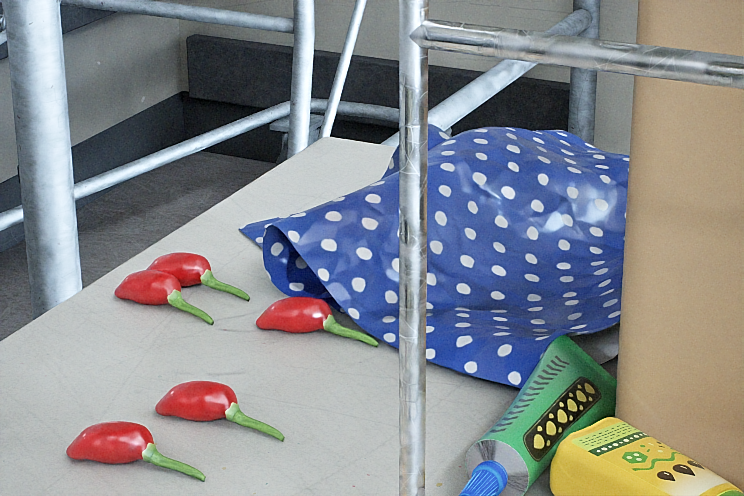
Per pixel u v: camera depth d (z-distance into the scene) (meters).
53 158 1.195
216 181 2.633
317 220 0.752
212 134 2.359
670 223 0.579
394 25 2.524
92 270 2.312
